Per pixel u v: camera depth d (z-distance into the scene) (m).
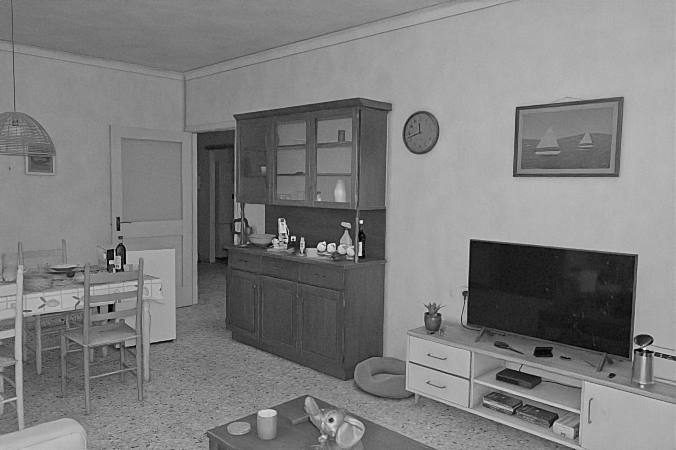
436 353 3.346
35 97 5.057
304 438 2.124
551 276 3.021
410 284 4.002
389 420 3.292
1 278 3.727
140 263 3.426
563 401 2.872
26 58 4.981
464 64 3.605
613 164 2.968
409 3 3.643
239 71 5.400
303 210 4.768
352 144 3.860
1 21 4.221
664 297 2.829
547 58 3.210
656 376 2.668
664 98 2.790
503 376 3.131
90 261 5.522
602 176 3.000
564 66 3.142
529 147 3.302
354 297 3.921
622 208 2.954
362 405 3.510
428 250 3.875
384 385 3.616
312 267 4.087
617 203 2.971
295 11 3.853
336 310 3.904
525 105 3.318
